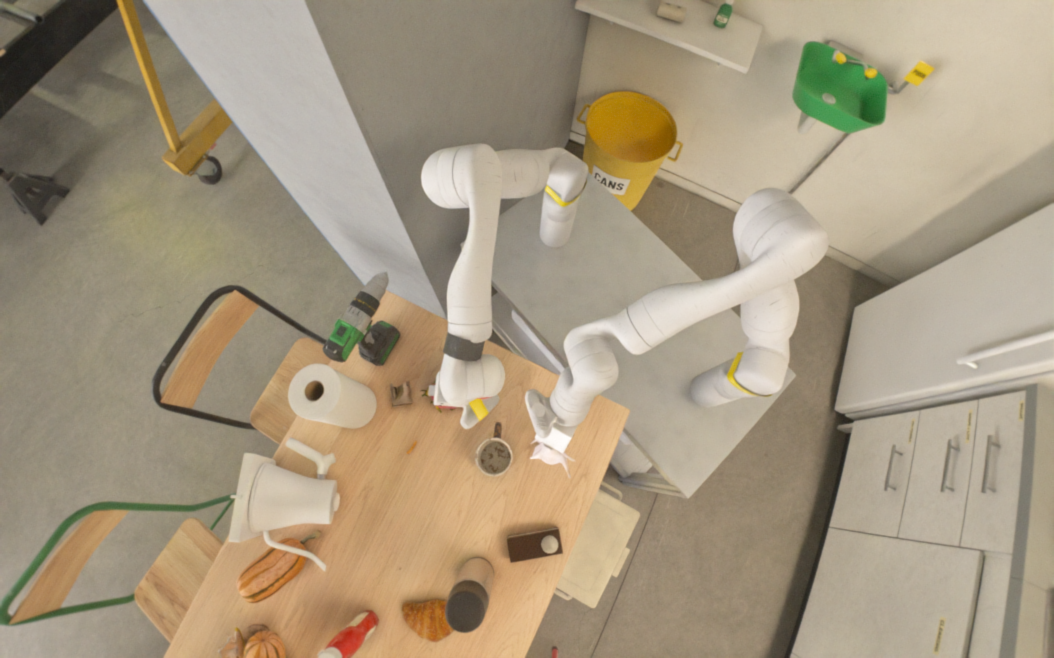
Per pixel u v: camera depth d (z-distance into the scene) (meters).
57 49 1.899
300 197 1.137
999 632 0.798
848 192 1.699
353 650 0.734
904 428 1.379
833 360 1.884
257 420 1.276
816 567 1.562
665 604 1.534
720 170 1.952
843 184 1.679
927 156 1.382
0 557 1.440
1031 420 0.917
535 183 0.789
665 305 0.567
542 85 1.436
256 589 0.789
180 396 1.021
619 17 1.277
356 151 0.751
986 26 0.968
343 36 0.548
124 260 1.930
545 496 0.976
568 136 2.188
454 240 1.321
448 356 0.651
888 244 1.814
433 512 0.955
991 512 0.939
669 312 0.565
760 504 1.666
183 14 0.585
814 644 1.296
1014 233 1.152
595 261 1.238
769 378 0.801
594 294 1.204
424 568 0.914
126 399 1.705
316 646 0.846
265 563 0.819
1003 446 0.984
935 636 0.922
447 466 0.991
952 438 1.163
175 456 1.639
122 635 1.387
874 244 1.857
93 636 1.375
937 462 1.181
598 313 1.185
